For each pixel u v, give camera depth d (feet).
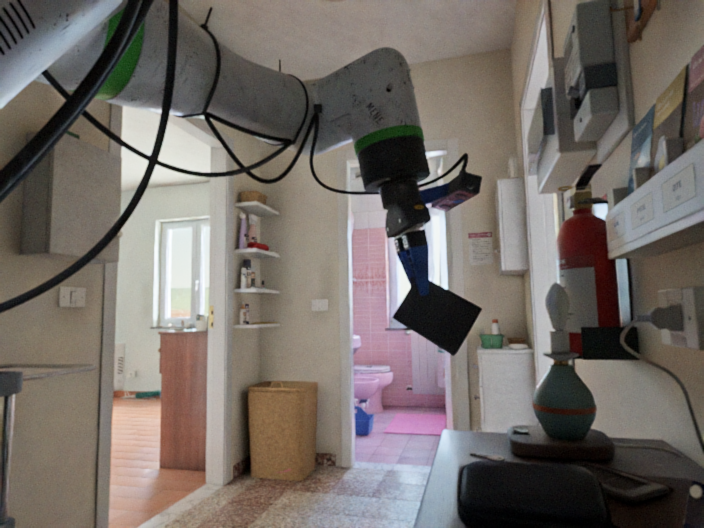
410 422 13.900
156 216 20.037
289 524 7.342
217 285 9.529
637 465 2.059
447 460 2.180
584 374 4.352
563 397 2.211
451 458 2.208
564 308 2.324
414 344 16.262
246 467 9.956
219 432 9.205
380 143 2.071
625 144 2.900
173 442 10.181
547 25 5.240
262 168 11.287
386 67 2.076
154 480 9.448
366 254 17.435
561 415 2.198
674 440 2.363
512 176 8.616
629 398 3.054
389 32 9.367
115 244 6.079
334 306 10.478
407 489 8.704
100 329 6.310
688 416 2.189
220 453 9.156
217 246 9.616
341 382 10.235
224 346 9.358
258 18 8.847
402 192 2.118
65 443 5.703
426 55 10.231
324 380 10.374
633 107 2.729
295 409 9.376
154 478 9.581
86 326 6.088
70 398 5.802
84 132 6.198
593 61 2.914
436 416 14.636
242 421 9.918
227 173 1.793
